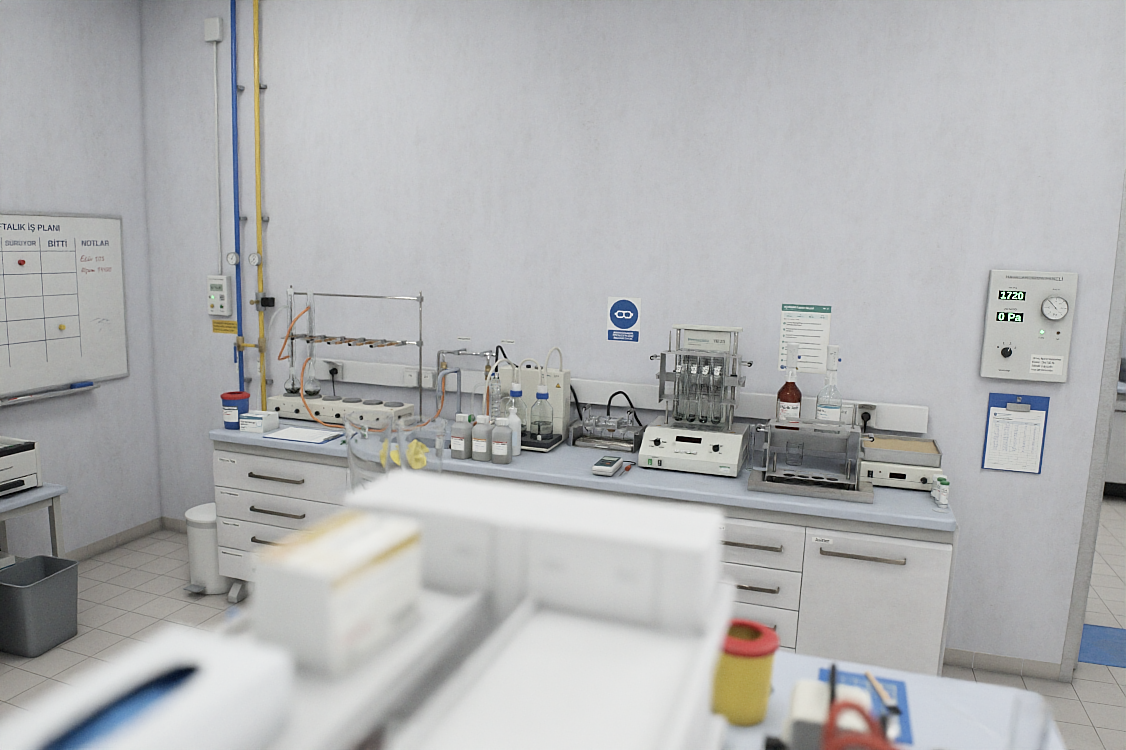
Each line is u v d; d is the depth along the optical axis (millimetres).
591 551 911
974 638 3439
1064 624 3309
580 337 3851
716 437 3266
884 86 3265
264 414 3770
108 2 4247
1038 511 3288
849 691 1343
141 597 3951
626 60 3599
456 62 3868
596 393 3810
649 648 850
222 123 4367
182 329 4653
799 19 3337
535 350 3936
